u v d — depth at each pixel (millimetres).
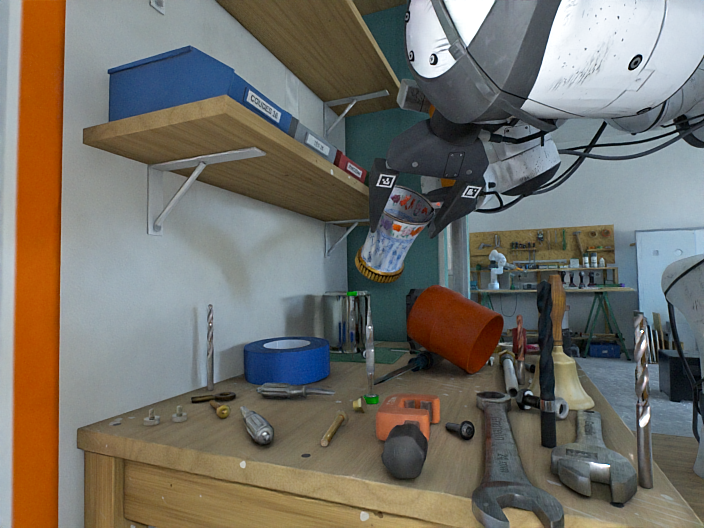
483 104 212
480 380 629
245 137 443
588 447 331
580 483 281
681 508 264
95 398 461
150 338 533
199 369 614
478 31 189
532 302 5844
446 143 400
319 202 795
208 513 383
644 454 291
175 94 436
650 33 209
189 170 565
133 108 457
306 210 877
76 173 448
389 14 1140
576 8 181
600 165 5576
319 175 601
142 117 419
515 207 5970
